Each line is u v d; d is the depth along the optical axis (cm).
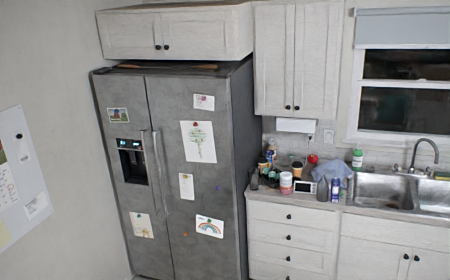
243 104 234.5
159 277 290.2
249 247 273.4
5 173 183.3
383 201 264.3
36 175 201.7
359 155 261.7
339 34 217.6
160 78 213.7
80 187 237.6
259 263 273.9
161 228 266.0
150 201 258.4
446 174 248.7
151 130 232.1
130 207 268.0
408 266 231.5
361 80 258.0
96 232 257.1
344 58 250.9
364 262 242.5
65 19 213.0
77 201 236.1
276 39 230.3
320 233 244.0
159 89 217.1
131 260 303.4
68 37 216.4
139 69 234.0
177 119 221.6
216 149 221.0
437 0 219.2
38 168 202.6
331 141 277.7
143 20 223.6
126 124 236.8
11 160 185.9
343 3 210.0
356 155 262.4
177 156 233.4
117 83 225.8
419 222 218.9
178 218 256.0
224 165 223.8
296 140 287.8
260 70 241.4
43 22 198.5
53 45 206.3
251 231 263.6
